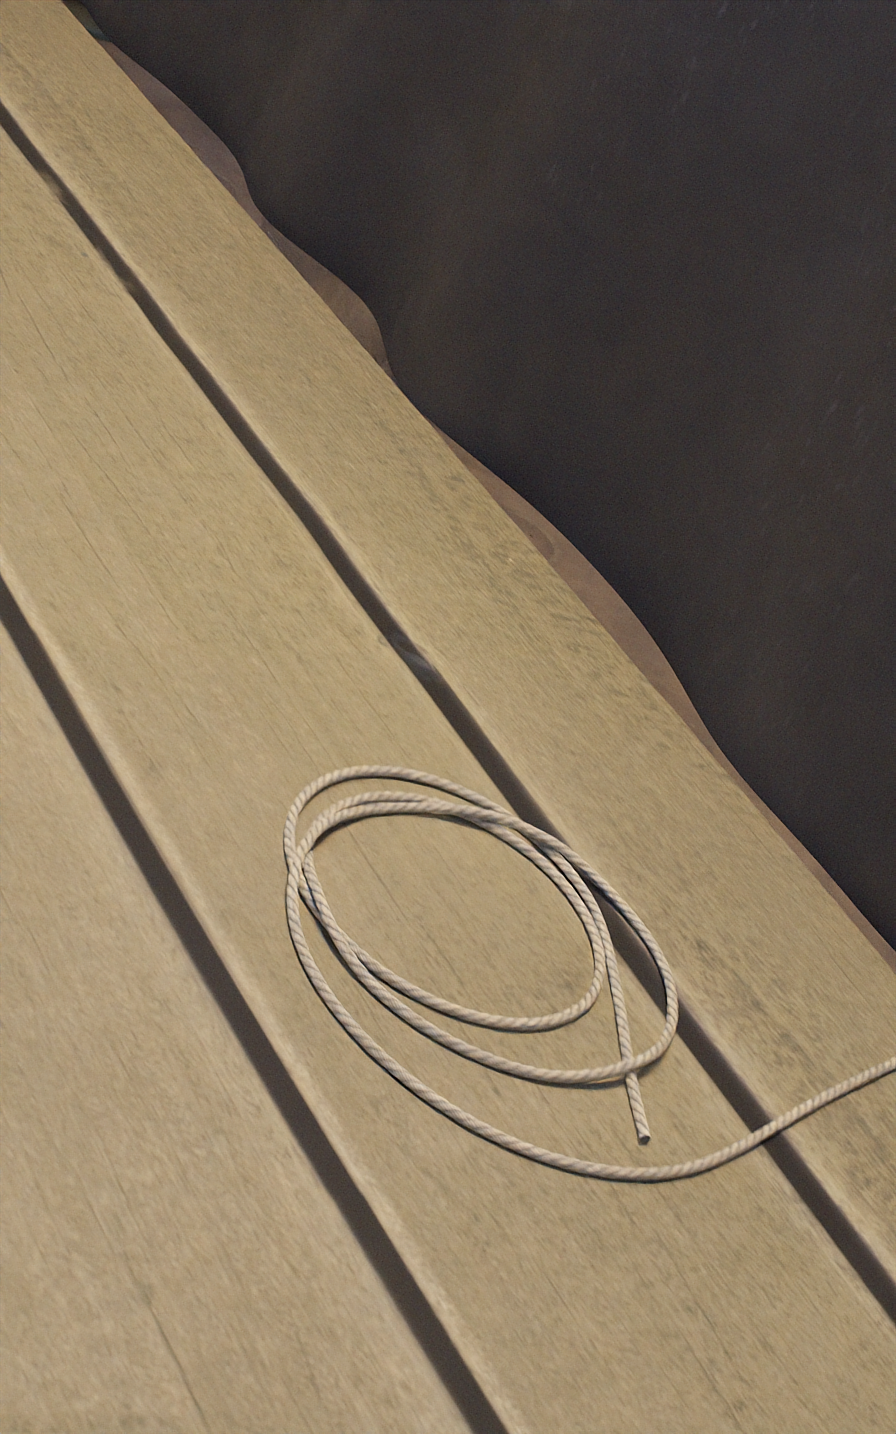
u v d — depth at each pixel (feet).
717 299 2.648
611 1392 1.584
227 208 3.328
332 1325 1.516
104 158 3.273
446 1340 1.555
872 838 2.371
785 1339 1.722
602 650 2.628
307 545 2.503
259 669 2.224
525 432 2.884
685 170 2.661
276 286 3.143
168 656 2.164
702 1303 1.715
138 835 1.896
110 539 2.305
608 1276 1.693
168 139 3.481
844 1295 1.804
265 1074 1.711
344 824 2.060
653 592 2.731
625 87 2.701
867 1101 2.071
